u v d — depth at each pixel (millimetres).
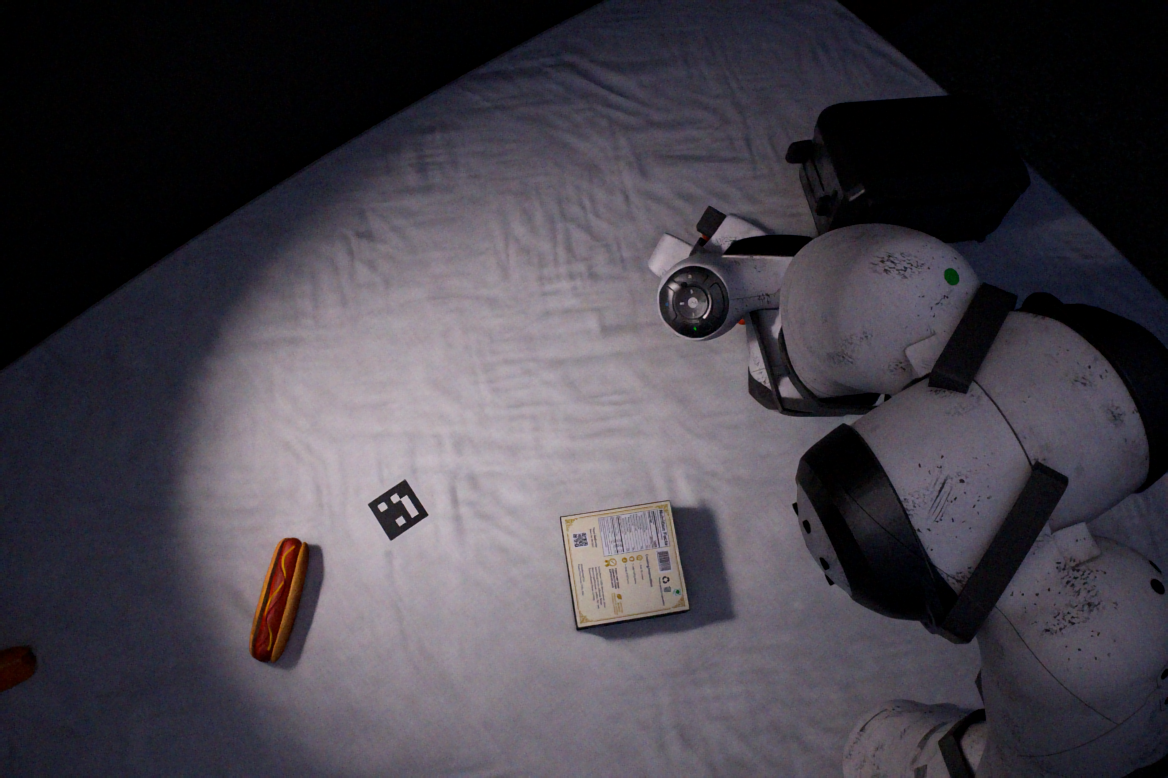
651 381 963
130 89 793
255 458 918
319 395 949
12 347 948
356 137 1099
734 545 889
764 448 933
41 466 907
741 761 801
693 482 916
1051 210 1075
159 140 877
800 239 712
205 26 799
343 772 789
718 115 1122
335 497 902
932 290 384
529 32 1163
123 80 778
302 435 930
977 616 334
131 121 828
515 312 995
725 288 690
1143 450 329
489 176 1074
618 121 1113
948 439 344
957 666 838
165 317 987
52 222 849
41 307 936
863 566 352
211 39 818
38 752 779
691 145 1099
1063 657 312
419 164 1081
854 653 844
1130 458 329
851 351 409
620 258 1027
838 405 560
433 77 1116
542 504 904
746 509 905
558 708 820
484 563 877
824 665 839
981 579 333
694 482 916
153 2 731
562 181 1072
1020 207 1075
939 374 356
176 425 931
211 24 803
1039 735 341
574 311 997
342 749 798
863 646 847
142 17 734
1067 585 325
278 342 975
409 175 1073
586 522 859
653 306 1001
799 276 476
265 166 1033
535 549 884
